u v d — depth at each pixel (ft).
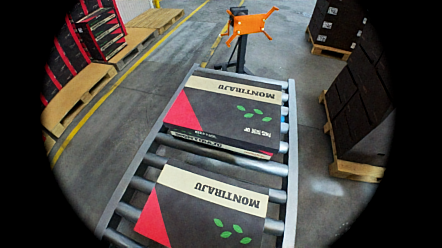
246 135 1.692
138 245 1.352
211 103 1.999
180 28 10.597
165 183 1.406
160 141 2.141
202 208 1.272
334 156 4.184
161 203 1.293
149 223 1.185
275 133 1.704
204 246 1.088
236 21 4.251
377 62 3.007
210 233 1.149
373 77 3.094
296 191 1.703
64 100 5.610
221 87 2.192
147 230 1.149
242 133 1.709
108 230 1.403
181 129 1.854
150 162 1.932
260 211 1.249
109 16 6.684
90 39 6.400
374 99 2.976
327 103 5.281
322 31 7.605
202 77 2.339
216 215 1.237
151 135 2.209
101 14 6.219
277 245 1.477
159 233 1.140
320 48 8.007
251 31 4.624
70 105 5.424
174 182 1.413
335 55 8.251
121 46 7.898
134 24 10.391
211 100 2.033
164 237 1.122
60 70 5.838
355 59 3.960
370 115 3.034
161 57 8.206
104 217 1.504
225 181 1.418
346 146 3.750
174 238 1.121
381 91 2.765
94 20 5.992
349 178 4.019
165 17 10.915
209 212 1.252
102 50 6.842
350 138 3.659
